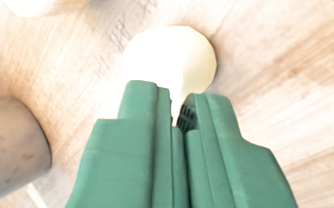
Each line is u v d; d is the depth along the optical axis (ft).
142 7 0.478
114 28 0.534
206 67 0.400
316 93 0.359
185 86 0.380
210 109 0.228
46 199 1.046
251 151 0.185
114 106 0.615
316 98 0.361
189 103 0.254
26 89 0.839
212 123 0.211
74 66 0.654
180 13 0.438
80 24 0.590
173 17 0.448
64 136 0.797
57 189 0.953
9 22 0.765
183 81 0.375
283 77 0.377
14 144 0.798
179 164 0.165
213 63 0.412
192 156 0.176
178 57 0.367
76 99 0.696
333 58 0.334
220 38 0.412
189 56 0.375
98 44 0.577
